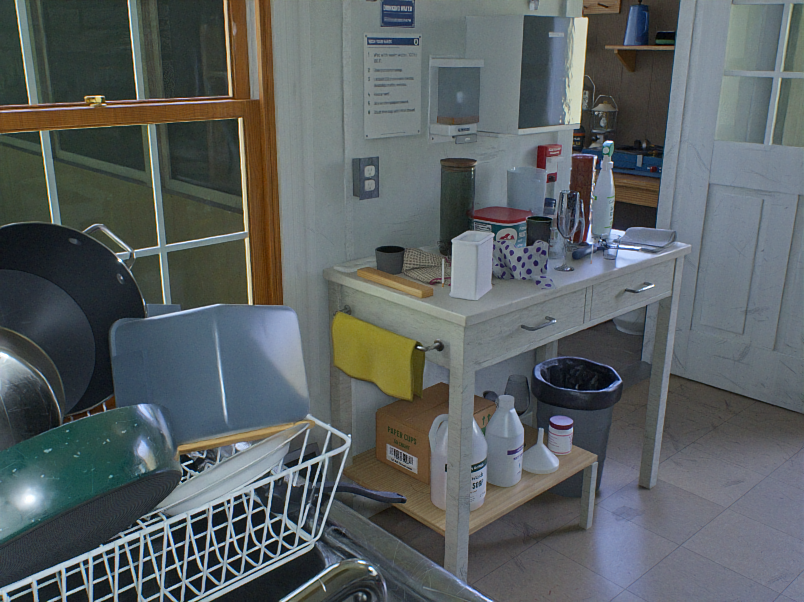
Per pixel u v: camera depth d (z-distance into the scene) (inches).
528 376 118.64
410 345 75.20
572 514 101.99
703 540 96.86
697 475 111.49
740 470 112.90
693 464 114.41
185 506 30.08
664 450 118.29
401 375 76.47
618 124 181.70
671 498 105.78
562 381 109.00
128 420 24.44
